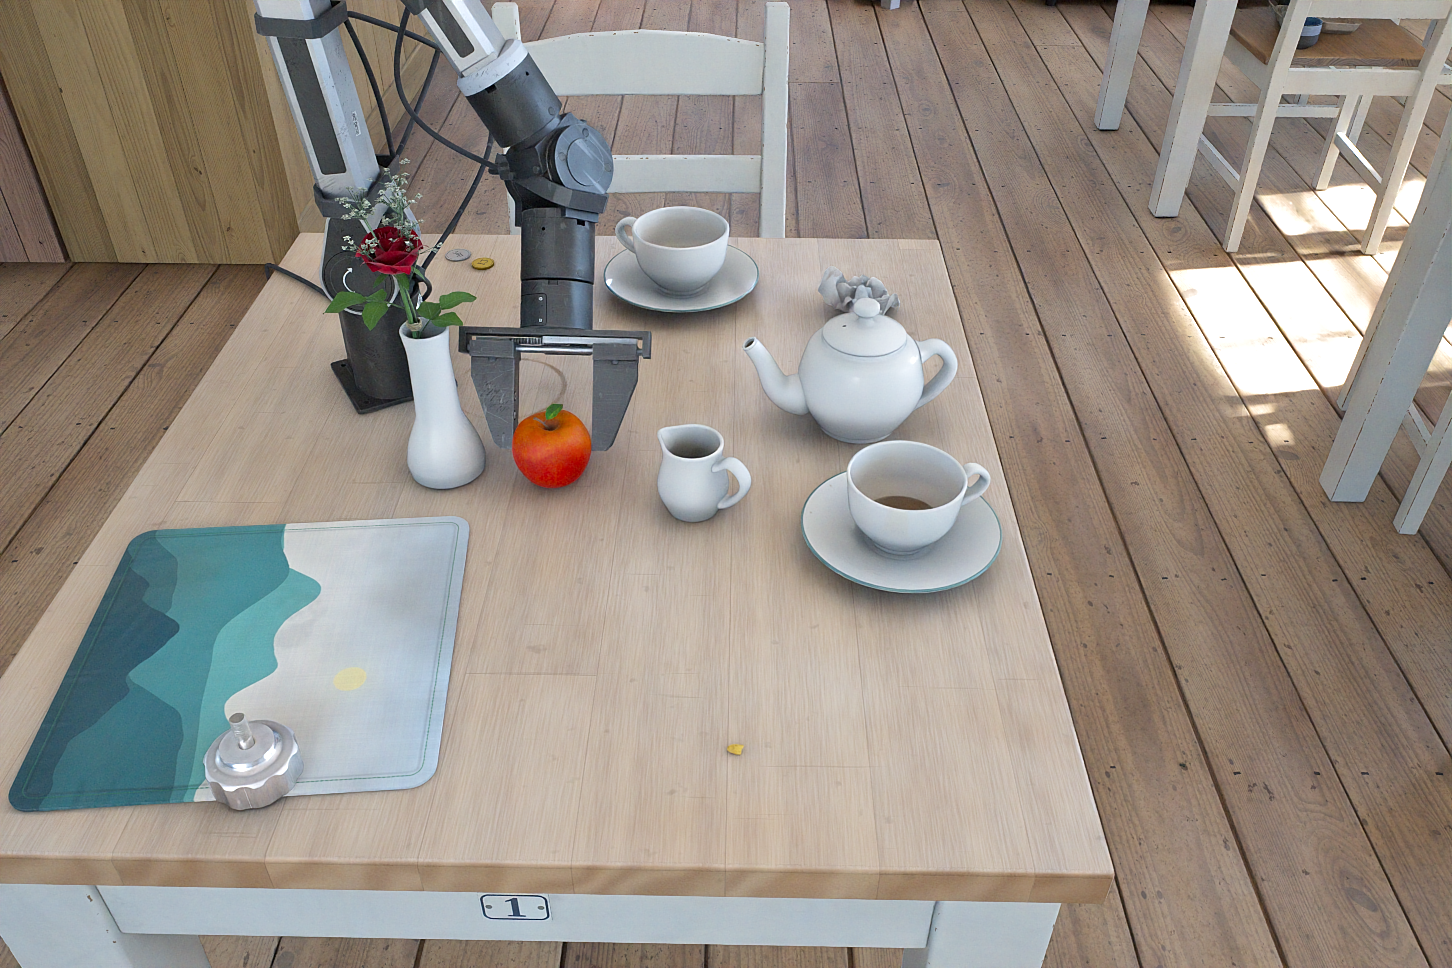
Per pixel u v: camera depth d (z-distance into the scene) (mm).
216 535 888
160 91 2592
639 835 683
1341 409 2368
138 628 811
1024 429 2317
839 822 691
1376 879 1525
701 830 686
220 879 681
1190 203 3144
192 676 776
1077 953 1443
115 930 757
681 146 3438
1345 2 2558
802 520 878
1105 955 1441
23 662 789
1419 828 1587
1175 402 2393
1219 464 2228
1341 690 1781
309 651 794
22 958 770
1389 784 1644
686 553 878
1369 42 2763
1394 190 2811
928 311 1164
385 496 931
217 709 754
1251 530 2076
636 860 670
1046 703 764
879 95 3773
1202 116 2898
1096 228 3020
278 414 1020
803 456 974
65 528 2070
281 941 1453
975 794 707
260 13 841
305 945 1448
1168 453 2256
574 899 729
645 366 1083
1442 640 1865
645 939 755
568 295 913
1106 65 3462
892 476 895
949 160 3363
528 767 722
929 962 755
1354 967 1429
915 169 3314
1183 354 2539
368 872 674
